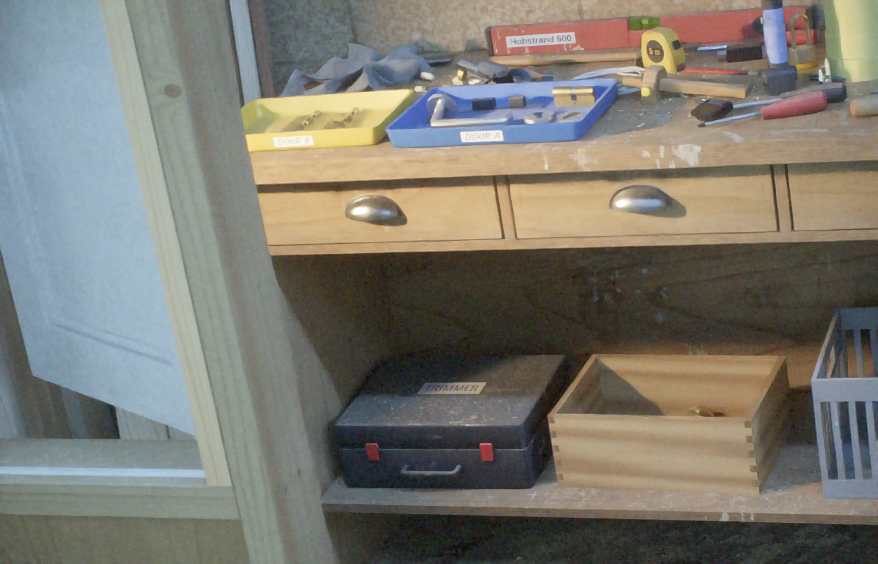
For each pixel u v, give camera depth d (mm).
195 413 2435
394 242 3547
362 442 3813
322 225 3577
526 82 3568
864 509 3485
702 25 3736
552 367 3901
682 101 3445
